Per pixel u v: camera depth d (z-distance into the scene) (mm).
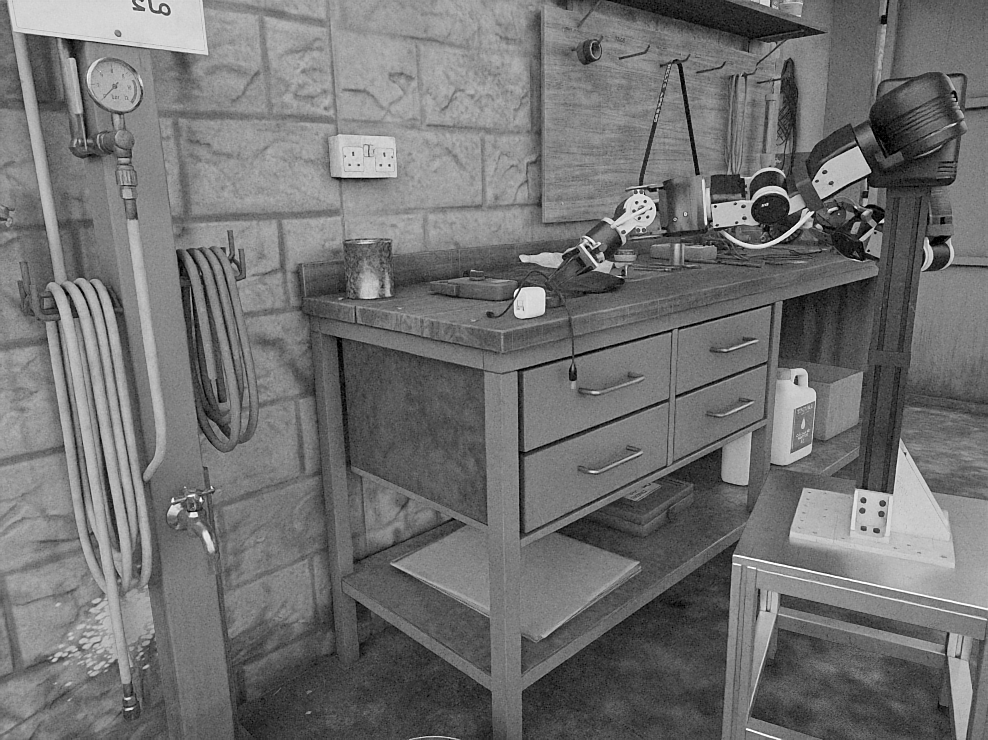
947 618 1104
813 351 2827
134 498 1136
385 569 1685
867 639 1568
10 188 1147
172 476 1202
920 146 1006
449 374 1298
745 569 1244
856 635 1577
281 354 1532
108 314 1084
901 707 1550
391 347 1340
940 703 1524
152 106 1092
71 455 1185
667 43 2218
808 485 1520
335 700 1603
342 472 1611
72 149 1063
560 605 1504
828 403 2437
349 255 1440
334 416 1572
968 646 1474
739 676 1287
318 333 1521
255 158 1422
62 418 1167
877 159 1051
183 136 1323
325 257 1559
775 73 2810
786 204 1123
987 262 3314
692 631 1824
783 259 2043
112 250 1097
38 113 1138
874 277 2614
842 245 1419
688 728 1500
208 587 1279
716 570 2107
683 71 2300
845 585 1163
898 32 3409
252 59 1381
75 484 1200
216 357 1334
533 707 1569
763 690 1608
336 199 1556
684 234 1215
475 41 1762
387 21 1578
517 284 1424
